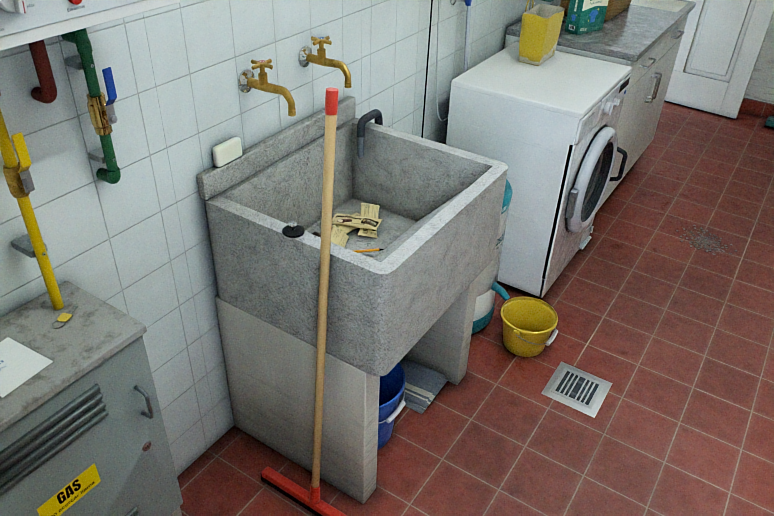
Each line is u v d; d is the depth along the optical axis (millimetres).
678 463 2156
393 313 1571
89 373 1274
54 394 1210
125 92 1424
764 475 2127
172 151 1591
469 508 1998
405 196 2153
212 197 1723
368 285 1513
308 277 1622
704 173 3816
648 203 3517
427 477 2083
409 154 2062
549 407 2334
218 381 2068
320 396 1734
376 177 2184
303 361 1809
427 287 1697
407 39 2323
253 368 1975
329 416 1868
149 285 1678
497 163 1927
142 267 1637
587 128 2439
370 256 2012
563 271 2997
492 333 2642
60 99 1303
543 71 2655
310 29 1866
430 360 2420
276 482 2003
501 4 2881
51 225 1382
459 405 2330
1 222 1287
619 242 3204
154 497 1580
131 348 1346
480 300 2522
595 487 2072
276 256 1653
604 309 2786
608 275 2983
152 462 1528
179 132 1589
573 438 2226
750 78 4322
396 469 2104
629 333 2667
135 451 1465
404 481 2069
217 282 1863
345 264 1523
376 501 2008
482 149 2619
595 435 2239
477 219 1839
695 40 4402
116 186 1488
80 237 1453
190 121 1607
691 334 2673
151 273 1670
